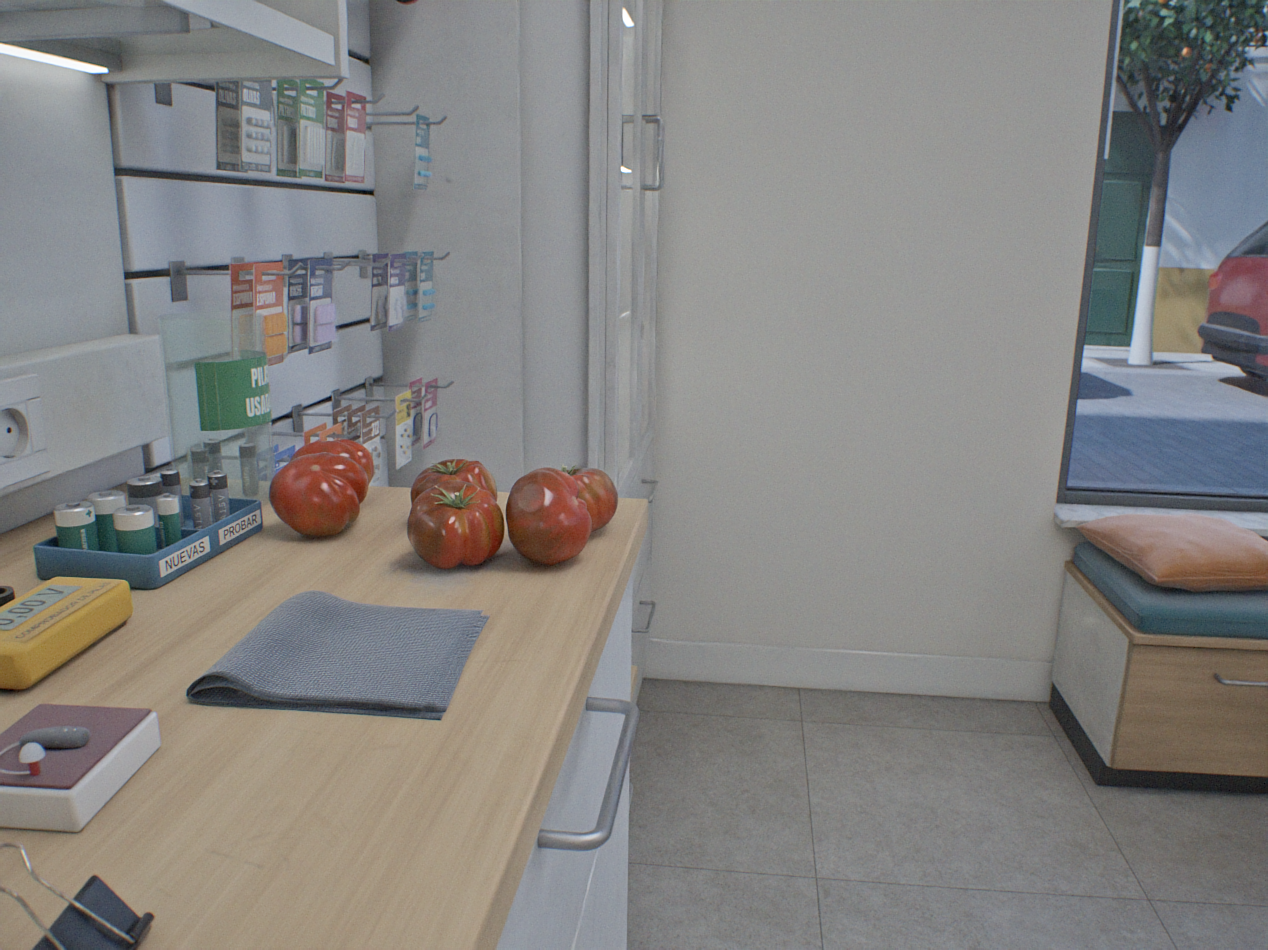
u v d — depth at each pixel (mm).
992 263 2215
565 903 631
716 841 1876
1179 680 1935
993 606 2417
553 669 566
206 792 434
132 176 954
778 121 2193
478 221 1541
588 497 780
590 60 1479
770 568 2459
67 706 462
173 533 717
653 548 2482
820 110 2177
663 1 2157
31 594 580
